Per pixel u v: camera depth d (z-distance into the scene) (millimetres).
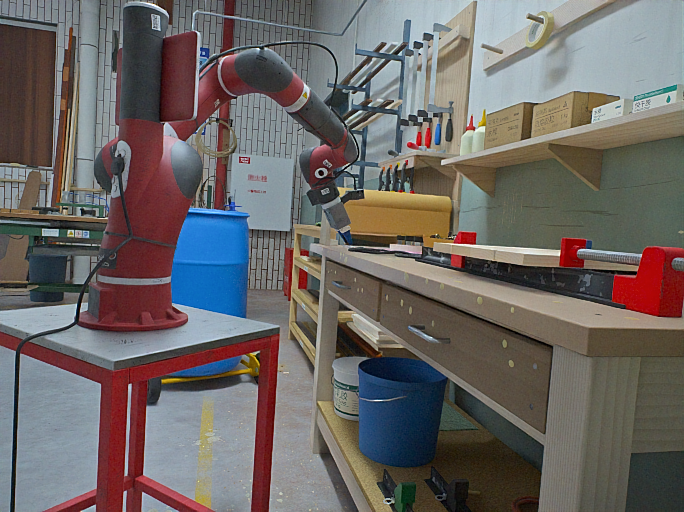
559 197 1534
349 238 1715
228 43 5842
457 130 2183
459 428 1744
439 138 2332
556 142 1312
